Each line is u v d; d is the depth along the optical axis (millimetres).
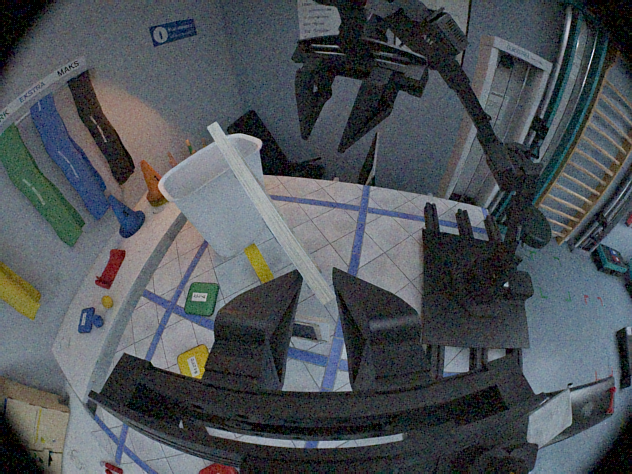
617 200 764
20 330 278
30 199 331
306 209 826
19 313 291
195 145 1336
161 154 1071
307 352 517
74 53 304
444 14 130
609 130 549
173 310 595
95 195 652
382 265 659
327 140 1827
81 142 551
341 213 803
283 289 98
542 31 457
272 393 55
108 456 299
